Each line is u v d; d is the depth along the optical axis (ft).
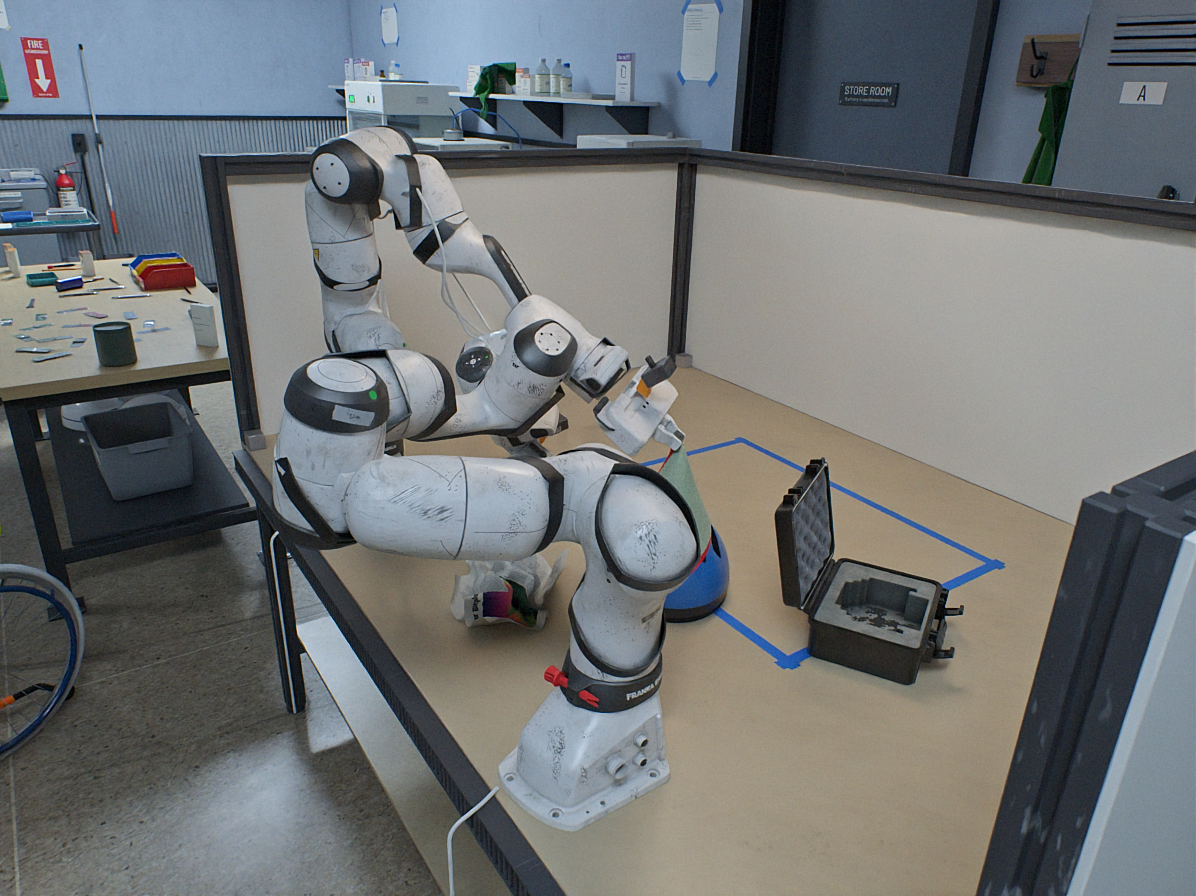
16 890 5.751
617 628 3.189
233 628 8.541
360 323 5.046
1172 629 1.113
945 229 5.985
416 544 2.796
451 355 7.329
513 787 3.359
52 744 7.003
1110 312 5.180
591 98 12.345
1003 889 1.413
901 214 6.256
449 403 3.510
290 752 6.997
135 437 10.390
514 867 3.065
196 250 21.104
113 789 6.583
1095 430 5.394
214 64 20.067
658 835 3.202
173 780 6.684
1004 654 4.306
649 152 7.622
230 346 6.156
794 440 6.868
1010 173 8.204
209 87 20.165
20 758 6.851
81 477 9.981
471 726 3.715
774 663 4.184
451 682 3.983
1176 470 1.267
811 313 7.164
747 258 7.664
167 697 7.570
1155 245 4.904
